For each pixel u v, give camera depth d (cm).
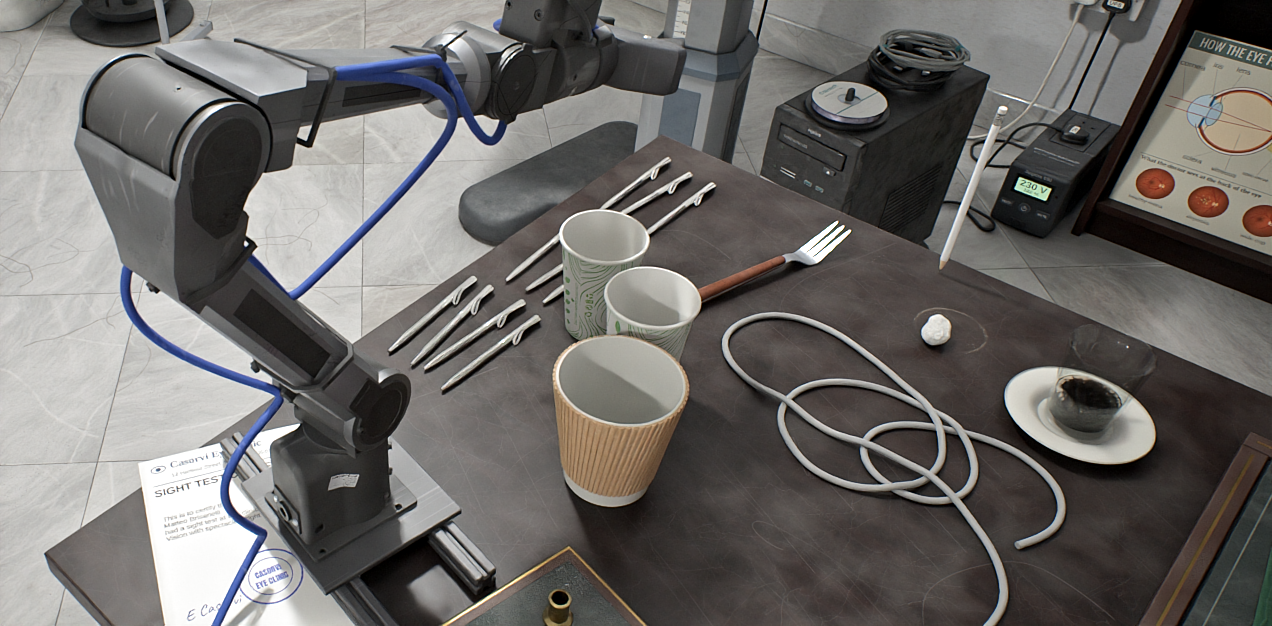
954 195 249.7
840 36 286.7
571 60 80.2
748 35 206.2
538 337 105.8
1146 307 220.3
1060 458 93.7
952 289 110.4
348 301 224.6
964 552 86.6
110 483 189.0
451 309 109.0
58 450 195.0
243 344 65.8
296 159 264.8
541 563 84.5
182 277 58.3
